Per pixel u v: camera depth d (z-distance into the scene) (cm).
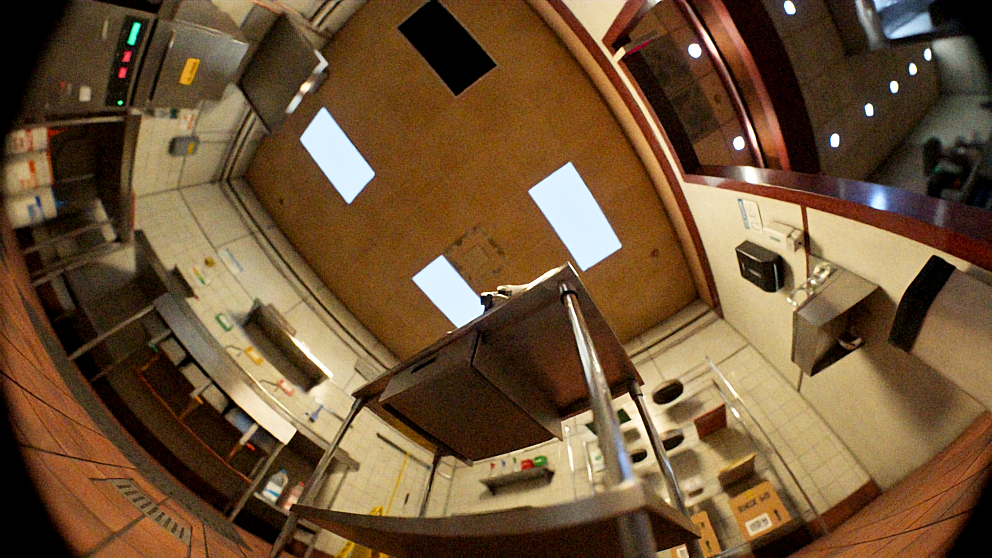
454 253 296.7
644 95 152.6
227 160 209.6
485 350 83.9
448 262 300.9
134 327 90.4
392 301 330.1
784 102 148.8
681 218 232.0
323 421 220.3
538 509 25.9
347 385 274.0
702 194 168.9
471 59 207.3
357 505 187.6
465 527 28.1
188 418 105.7
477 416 86.7
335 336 298.8
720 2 120.5
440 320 337.7
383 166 256.8
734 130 212.0
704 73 190.7
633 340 330.7
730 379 194.5
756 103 170.7
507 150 246.2
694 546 35.7
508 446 95.3
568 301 66.4
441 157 251.6
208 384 106.7
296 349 216.7
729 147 221.1
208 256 182.8
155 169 118.3
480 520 28.2
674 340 282.4
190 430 96.4
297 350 217.2
